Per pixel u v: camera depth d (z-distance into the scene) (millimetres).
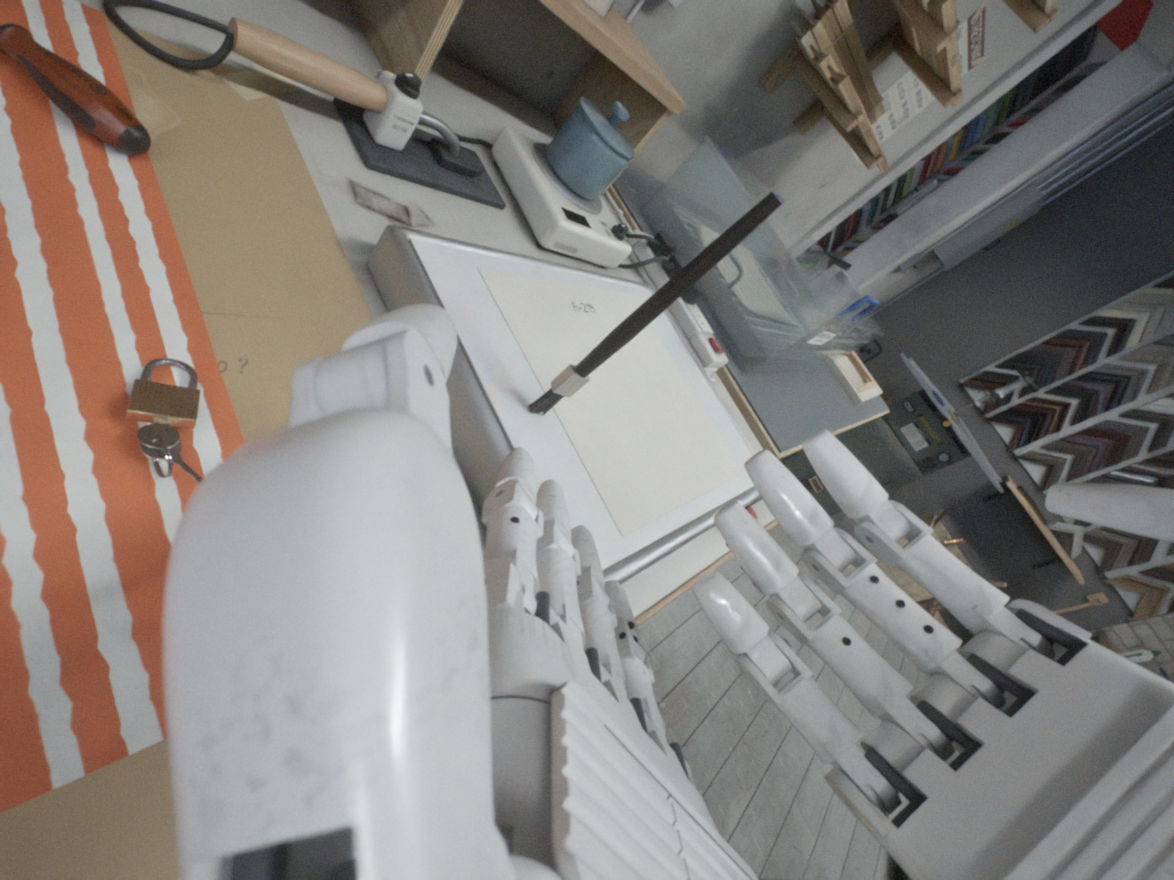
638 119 761
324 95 459
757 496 535
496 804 61
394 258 358
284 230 347
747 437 714
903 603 150
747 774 1678
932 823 118
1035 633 139
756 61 982
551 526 156
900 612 149
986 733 126
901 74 1232
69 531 196
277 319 307
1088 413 2905
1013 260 3067
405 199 460
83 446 212
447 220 488
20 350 215
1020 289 3062
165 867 170
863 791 131
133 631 194
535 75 798
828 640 150
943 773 124
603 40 577
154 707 187
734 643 152
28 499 193
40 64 266
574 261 632
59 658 178
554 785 61
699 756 1578
